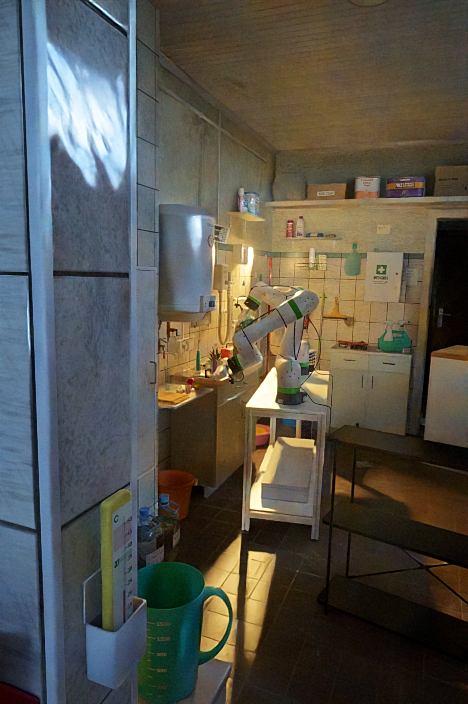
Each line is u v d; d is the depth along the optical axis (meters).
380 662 1.938
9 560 0.413
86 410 0.419
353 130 4.182
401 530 2.092
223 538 2.816
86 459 0.425
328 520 2.161
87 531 0.434
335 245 4.862
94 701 0.466
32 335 0.372
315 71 3.008
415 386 4.745
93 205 0.405
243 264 4.160
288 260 5.057
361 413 4.613
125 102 0.433
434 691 1.806
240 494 3.391
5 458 0.398
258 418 5.157
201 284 2.685
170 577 0.879
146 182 2.347
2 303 0.377
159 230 2.593
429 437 4.006
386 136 4.329
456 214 4.416
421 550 1.941
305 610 2.227
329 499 3.353
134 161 0.449
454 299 6.300
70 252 0.385
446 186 4.207
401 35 2.539
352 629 2.114
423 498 3.409
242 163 4.168
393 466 3.980
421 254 4.581
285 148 4.826
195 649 0.802
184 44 2.705
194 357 3.624
